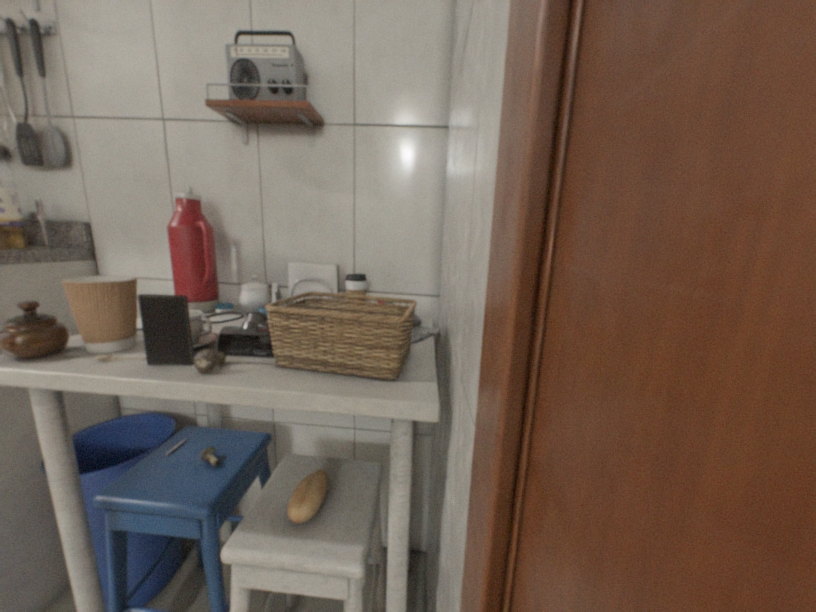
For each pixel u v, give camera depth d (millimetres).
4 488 821
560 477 109
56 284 918
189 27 872
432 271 953
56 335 540
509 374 141
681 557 58
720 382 52
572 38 112
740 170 51
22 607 870
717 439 52
